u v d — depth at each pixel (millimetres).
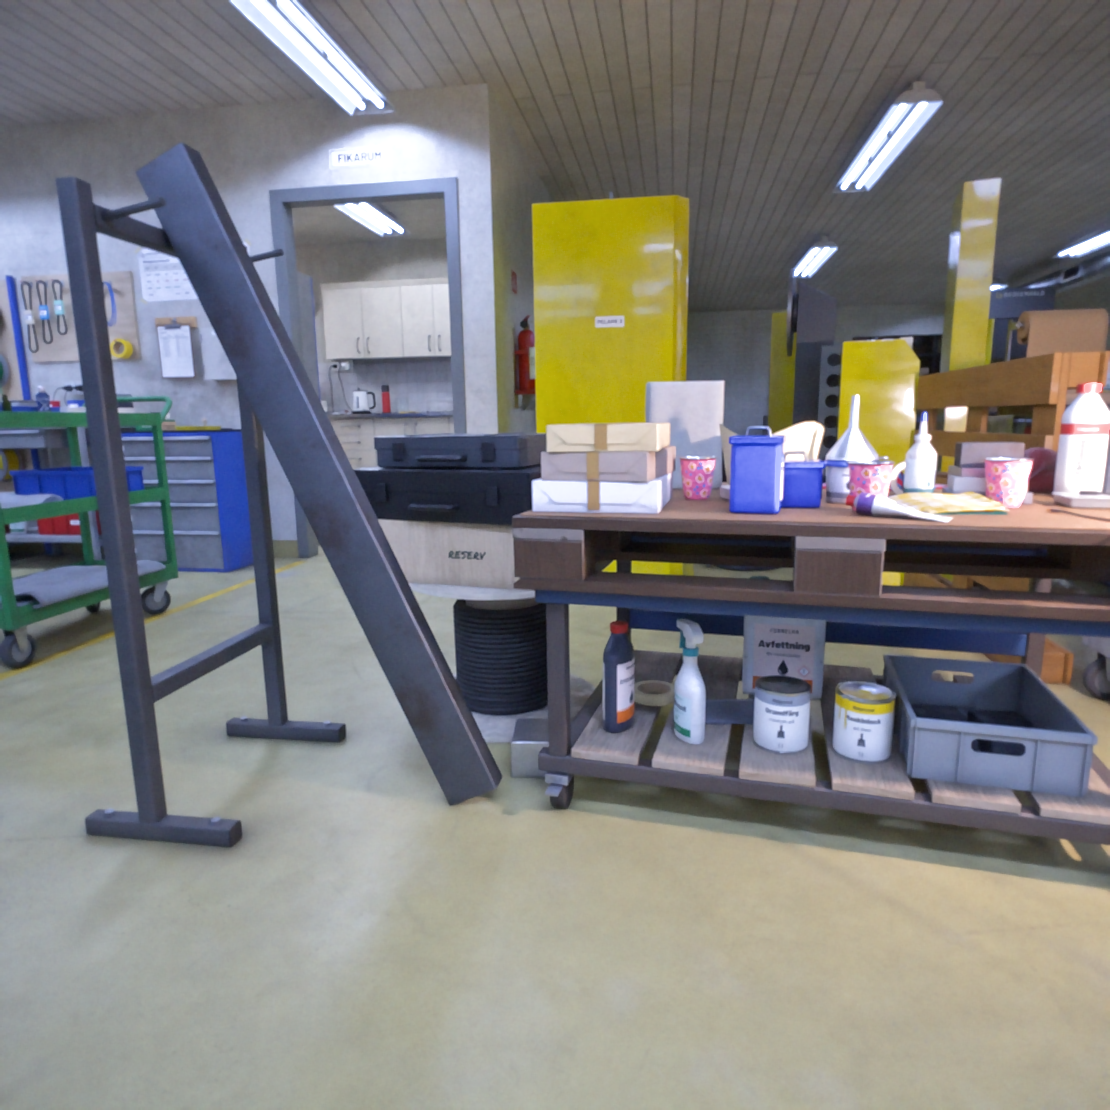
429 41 3460
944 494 1447
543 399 3657
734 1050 962
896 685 1528
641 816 1532
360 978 1096
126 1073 941
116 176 4308
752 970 1101
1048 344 3017
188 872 1362
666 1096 898
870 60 3706
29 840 1475
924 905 1241
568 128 4515
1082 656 2499
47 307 4466
